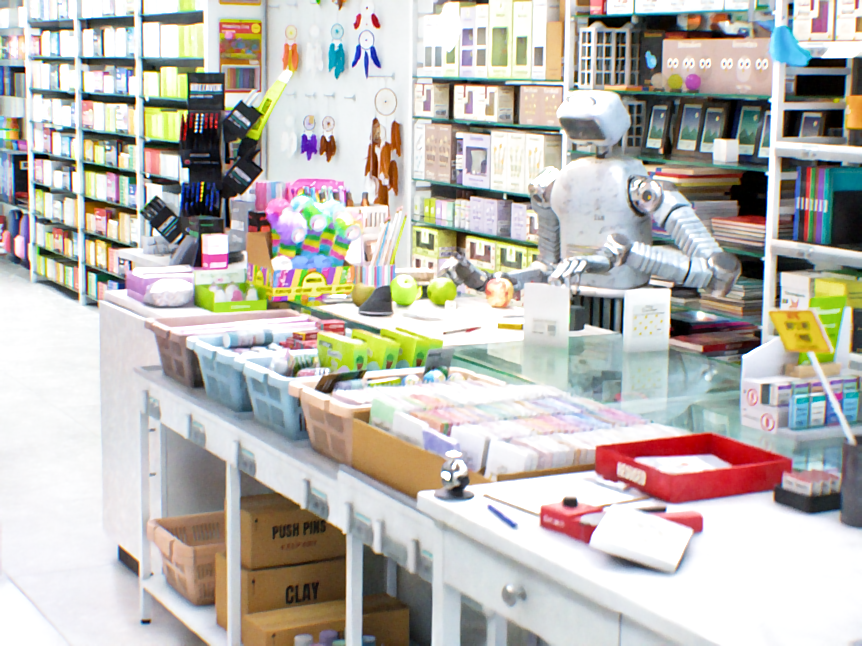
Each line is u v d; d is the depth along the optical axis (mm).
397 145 7105
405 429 3172
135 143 10413
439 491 2723
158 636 4536
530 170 5998
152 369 4551
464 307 4625
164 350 4432
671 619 2132
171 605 4394
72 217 10814
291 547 4118
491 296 4607
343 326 4261
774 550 2441
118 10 9676
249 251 4840
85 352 8916
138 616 4697
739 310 5044
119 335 4915
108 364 5031
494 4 6145
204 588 4454
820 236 4678
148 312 4723
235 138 5535
